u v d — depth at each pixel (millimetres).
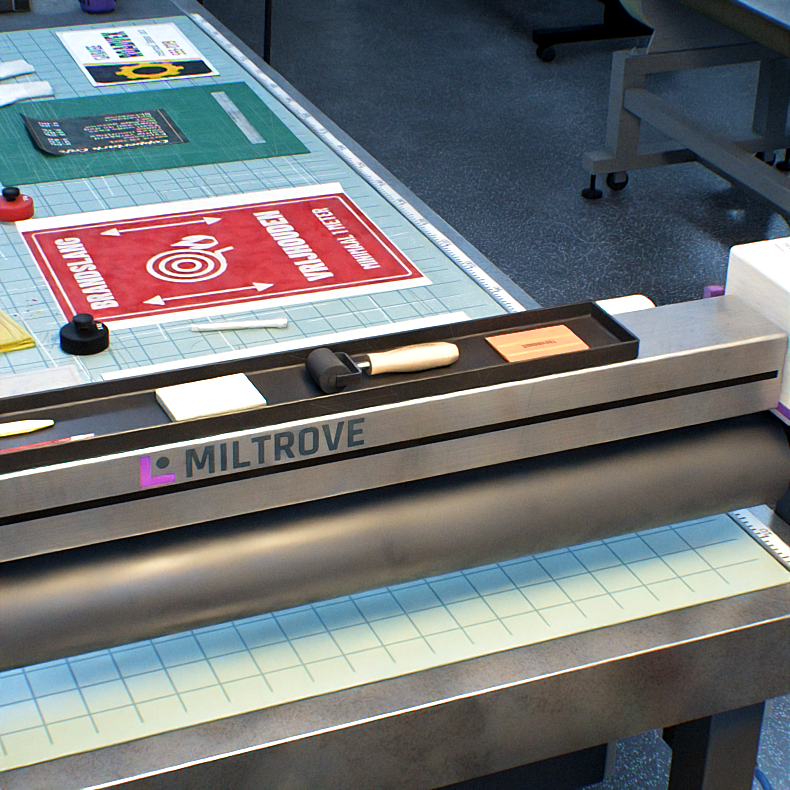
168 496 1867
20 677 2034
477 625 2144
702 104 6588
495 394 1976
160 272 3008
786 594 2217
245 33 7220
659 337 2087
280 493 1922
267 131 3615
